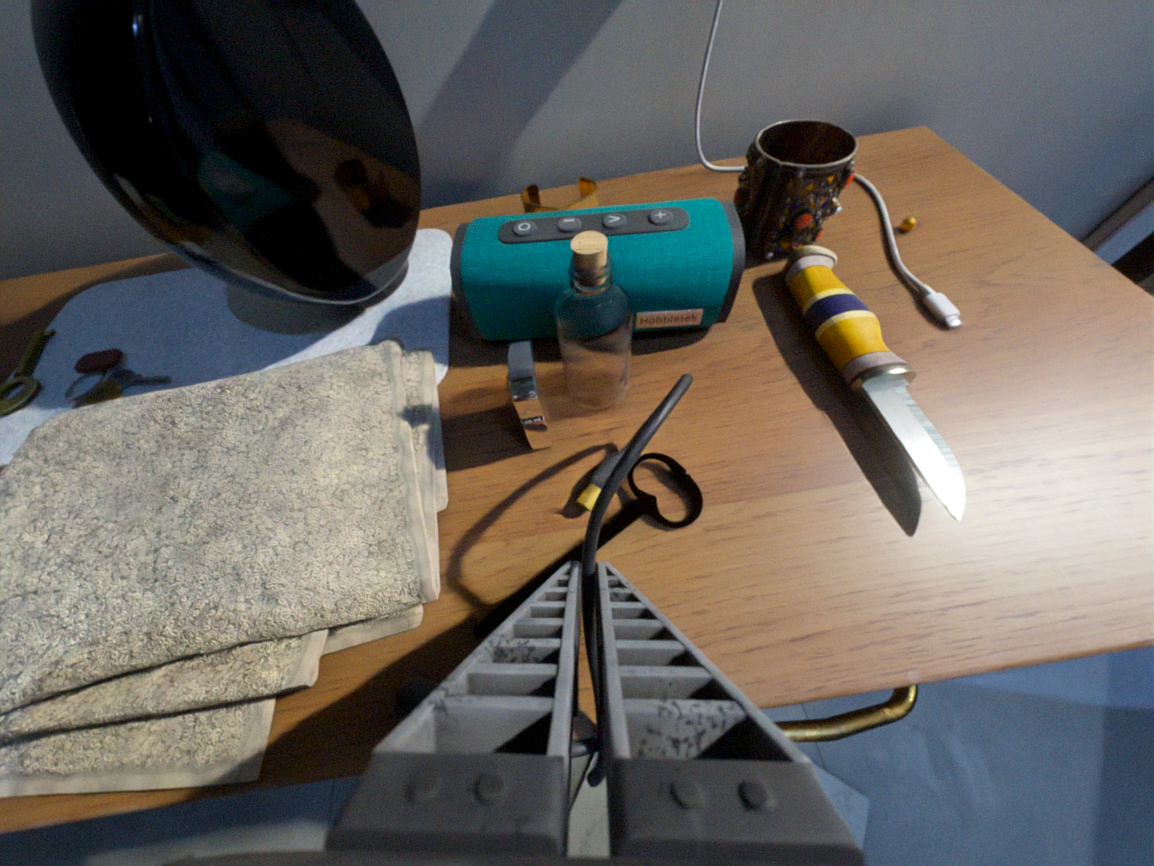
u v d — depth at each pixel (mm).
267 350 286
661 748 76
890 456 208
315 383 224
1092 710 690
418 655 180
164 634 164
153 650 161
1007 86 370
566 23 292
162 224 184
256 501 190
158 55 150
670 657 97
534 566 195
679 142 372
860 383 214
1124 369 222
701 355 253
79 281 359
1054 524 184
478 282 221
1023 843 617
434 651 180
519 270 218
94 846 714
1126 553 176
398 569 187
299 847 689
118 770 163
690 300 227
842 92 356
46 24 148
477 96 321
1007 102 383
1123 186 485
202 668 168
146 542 184
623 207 232
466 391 255
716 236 211
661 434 226
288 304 311
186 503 193
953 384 226
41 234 363
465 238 229
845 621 172
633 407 237
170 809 732
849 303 233
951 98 372
